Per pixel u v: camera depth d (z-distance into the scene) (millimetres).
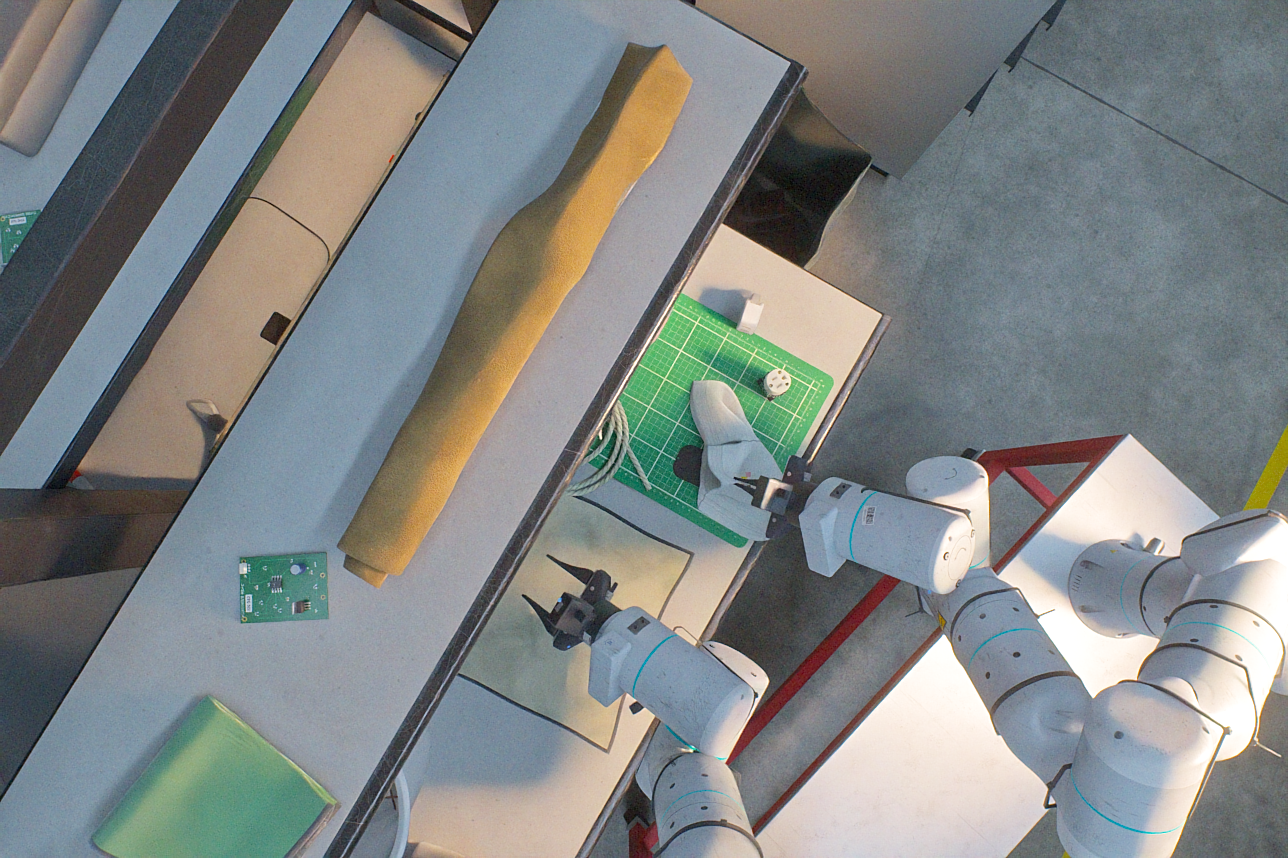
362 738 791
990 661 982
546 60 845
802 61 1878
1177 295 2145
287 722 792
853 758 1397
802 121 1843
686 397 1337
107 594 1316
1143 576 1260
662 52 797
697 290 1354
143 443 1335
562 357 820
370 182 1369
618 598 1313
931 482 1108
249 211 1366
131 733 791
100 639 799
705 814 931
